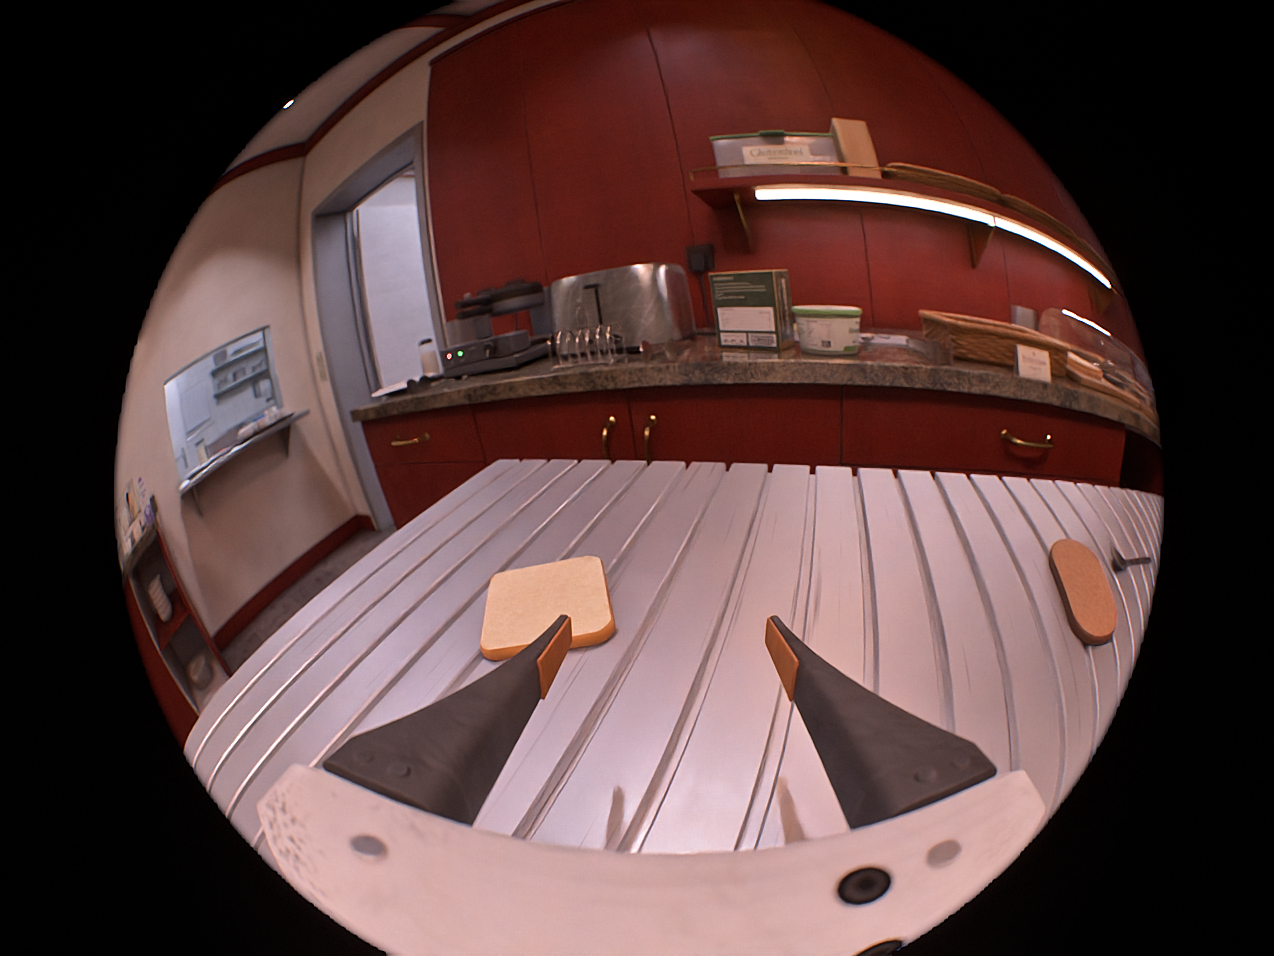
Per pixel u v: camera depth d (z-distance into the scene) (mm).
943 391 586
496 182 1201
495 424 938
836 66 621
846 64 596
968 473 624
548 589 336
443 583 380
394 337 2295
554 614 307
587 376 777
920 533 339
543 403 870
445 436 1010
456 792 61
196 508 1239
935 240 851
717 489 506
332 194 1383
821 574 320
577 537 429
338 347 1938
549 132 1055
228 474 1474
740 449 774
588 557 370
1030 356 479
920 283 941
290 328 1769
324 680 260
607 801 179
